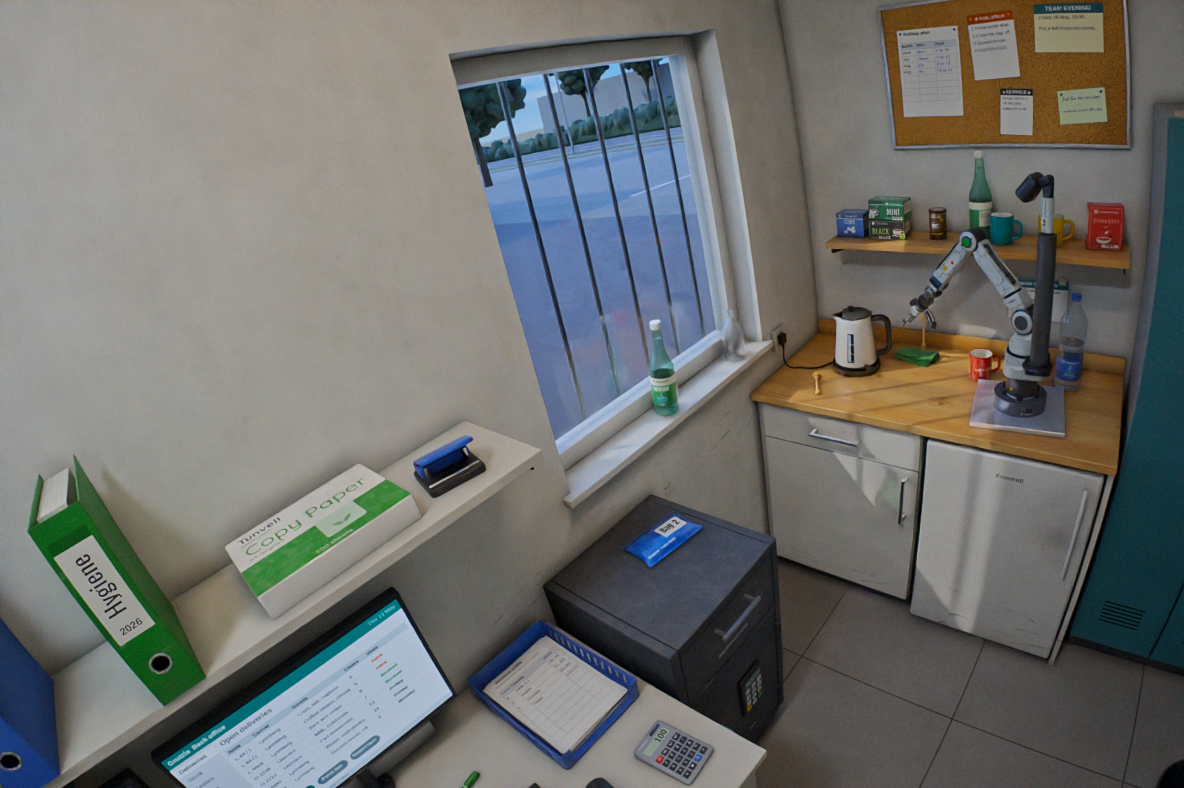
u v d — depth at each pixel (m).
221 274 0.894
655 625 1.335
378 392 1.143
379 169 1.063
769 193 2.046
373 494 0.983
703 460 1.996
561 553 1.582
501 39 1.191
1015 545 1.620
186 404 0.883
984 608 1.793
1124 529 1.421
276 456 1.011
